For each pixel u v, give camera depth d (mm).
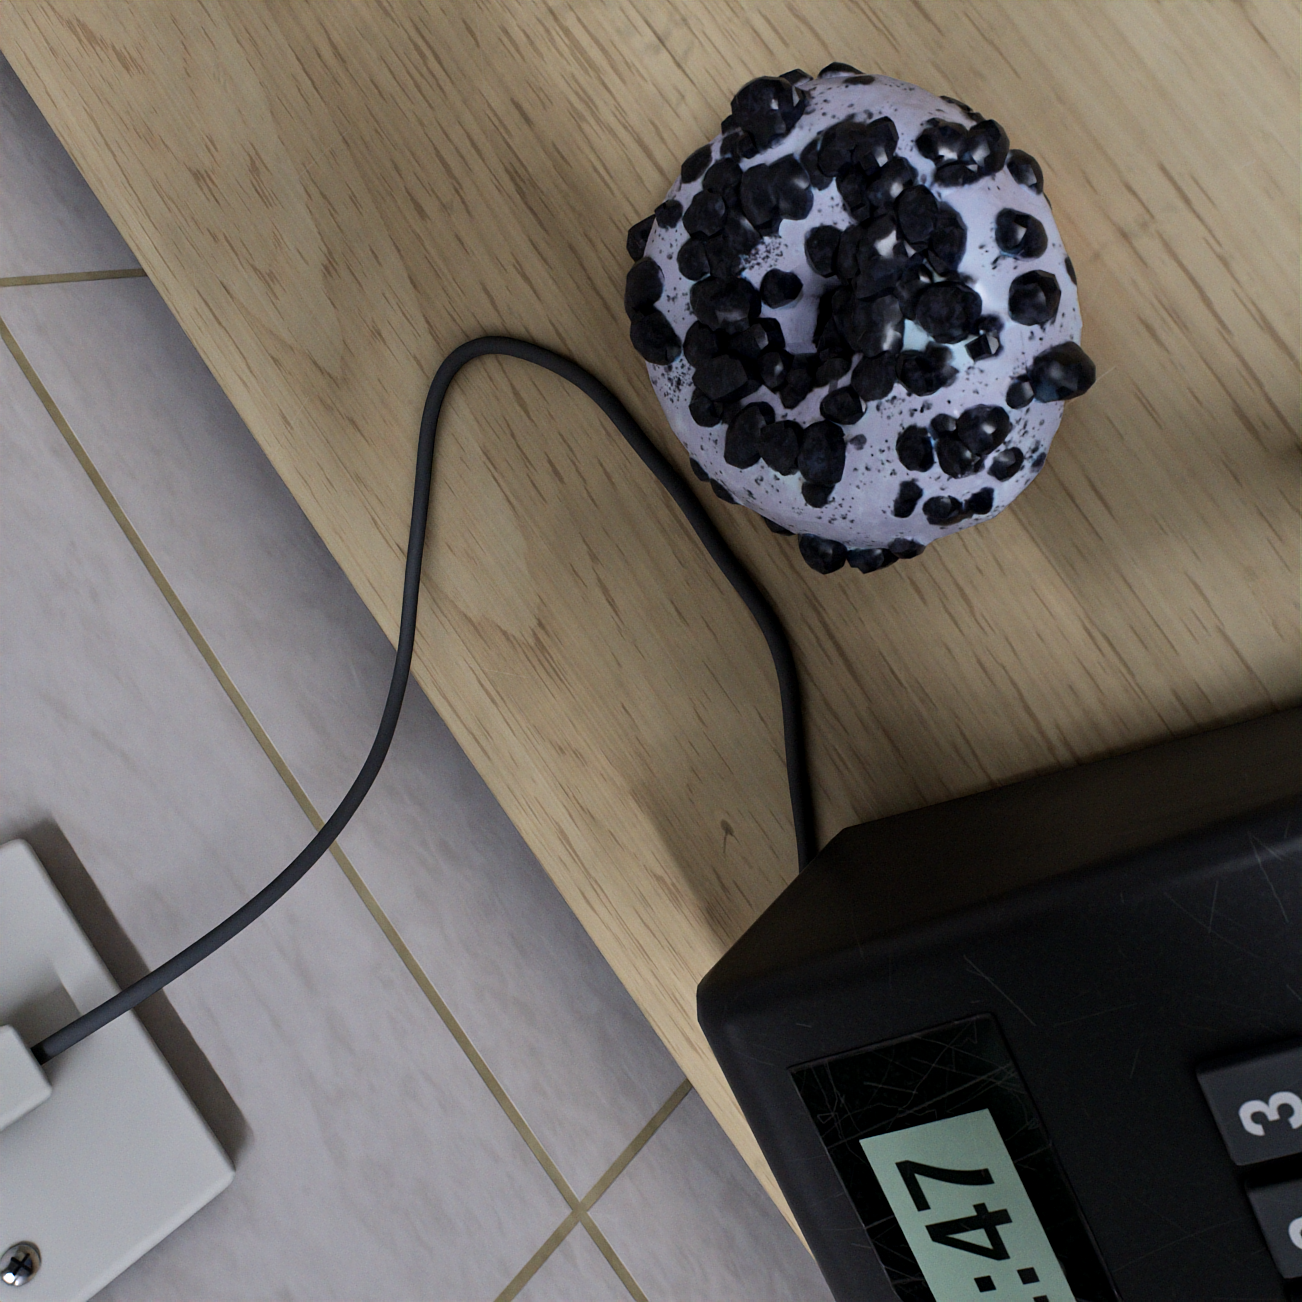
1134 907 156
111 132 307
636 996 299
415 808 308
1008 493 182
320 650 313
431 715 328
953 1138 171
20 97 343
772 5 196
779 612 237
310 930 270
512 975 301
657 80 213
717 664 250
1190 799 166
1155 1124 162
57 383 300
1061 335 171
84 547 281
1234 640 188
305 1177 240
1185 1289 166
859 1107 176
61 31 306
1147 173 173
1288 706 186
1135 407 185
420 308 264
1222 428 179
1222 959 153
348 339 281
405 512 289
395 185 257
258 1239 227
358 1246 239
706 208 180
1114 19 168
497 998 294
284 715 295
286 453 308
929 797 231
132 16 288
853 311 176
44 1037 213
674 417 201
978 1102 169
